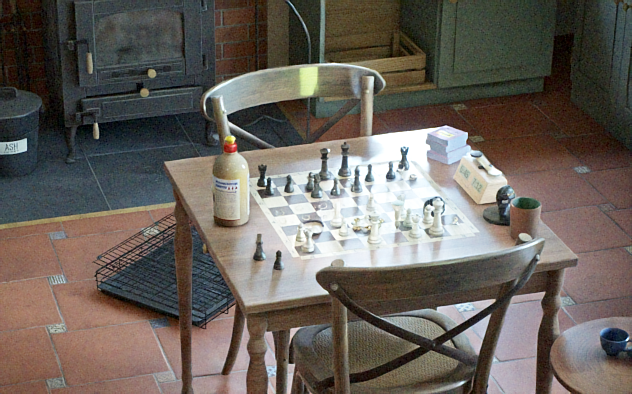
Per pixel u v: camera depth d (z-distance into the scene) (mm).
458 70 6544
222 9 6653
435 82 6572
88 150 6328
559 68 6976
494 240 4010
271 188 4253
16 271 5492
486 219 4099
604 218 5742
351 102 4696
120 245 5398
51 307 5275
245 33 6718
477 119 6522
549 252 3950
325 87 4666
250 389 3901
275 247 4002
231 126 4619
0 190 6032
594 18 6344
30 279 5445
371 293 3636
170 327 5148
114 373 4918
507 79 6623
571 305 5218
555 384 4813
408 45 6678
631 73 6115
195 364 4952
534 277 3958
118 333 5123
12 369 4950
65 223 5797
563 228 5682
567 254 3939
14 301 5315
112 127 6517
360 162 4422
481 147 6287
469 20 6453
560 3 7032
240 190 4060
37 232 5741
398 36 6764
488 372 3976
